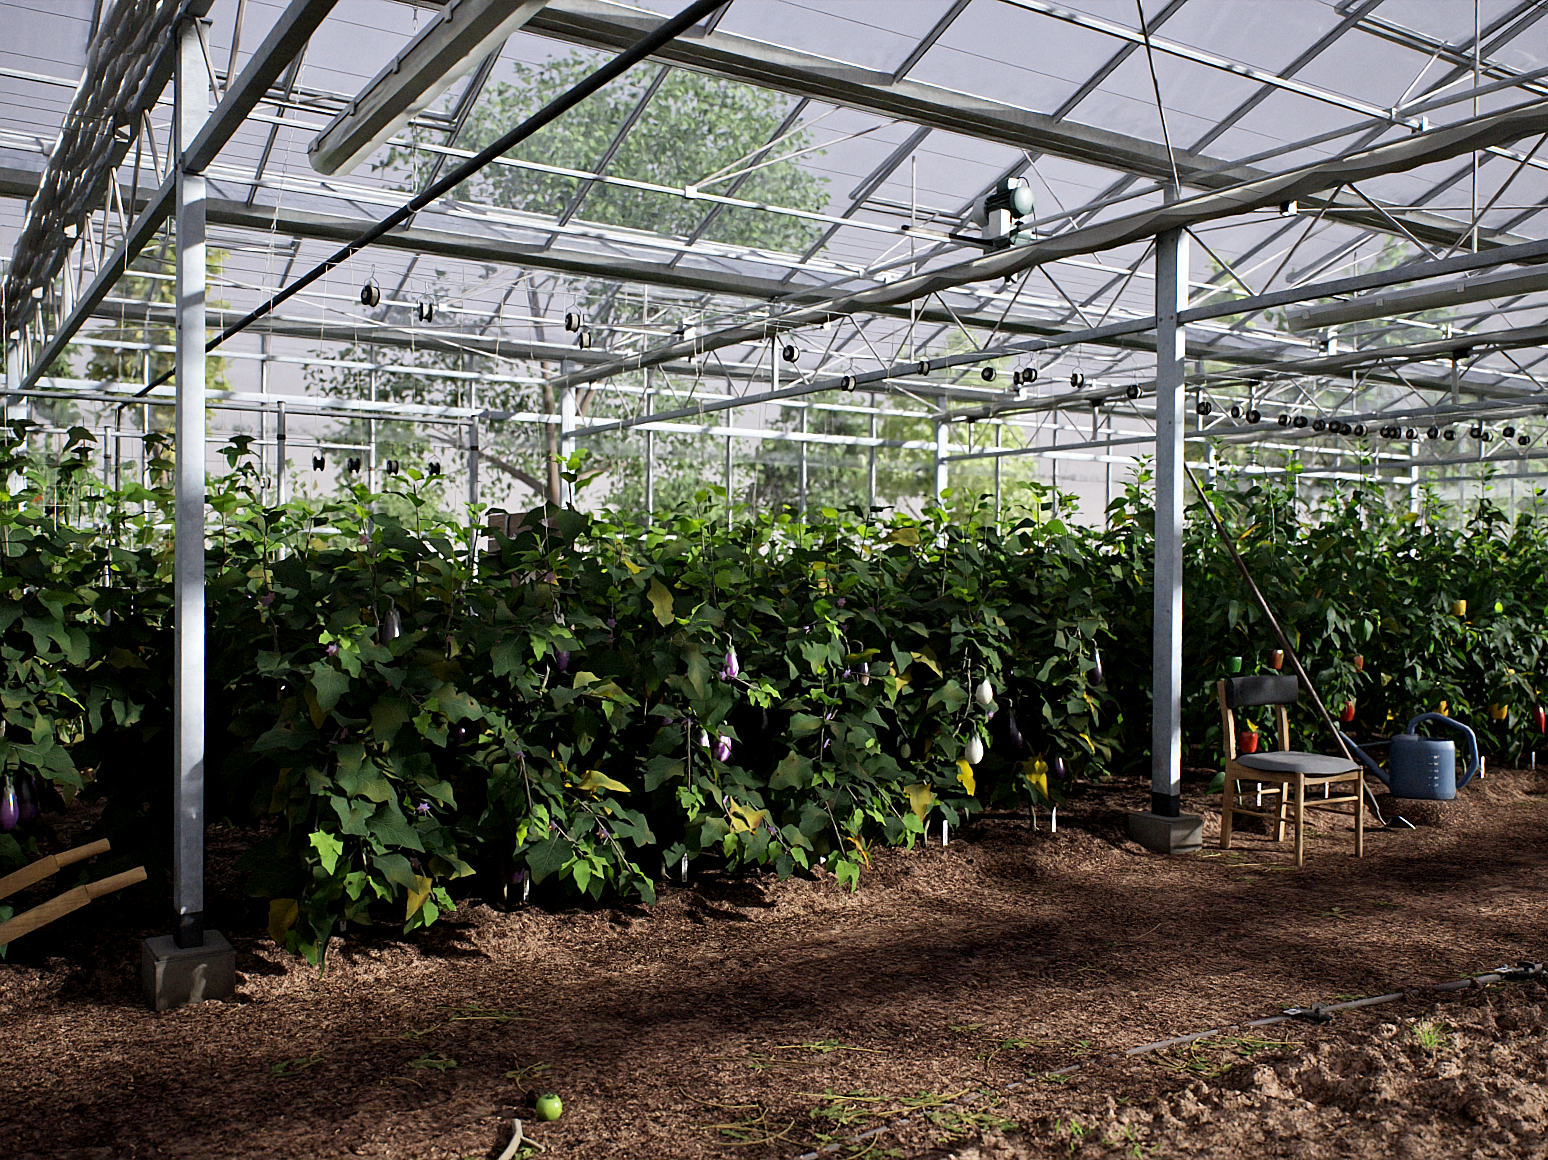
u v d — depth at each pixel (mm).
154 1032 3500
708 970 4090
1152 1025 3632
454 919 4383
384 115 3219
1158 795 5995
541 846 3901
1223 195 5498
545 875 3793
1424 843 6131
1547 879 5415
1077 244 6163
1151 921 4711
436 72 2932
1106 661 6738
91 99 4475
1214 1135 2676
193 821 3787
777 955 4252
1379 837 6264
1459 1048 3208
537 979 3984
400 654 4019
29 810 3843
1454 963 4232
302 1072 3239
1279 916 4794
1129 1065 3321
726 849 4330
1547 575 7933
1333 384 15579
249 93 3148
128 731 4301
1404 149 4835
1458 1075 3034
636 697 4869
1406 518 8008
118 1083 3160
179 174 3791
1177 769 5960
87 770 7429
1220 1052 3419
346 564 4243
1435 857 5805
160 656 4332
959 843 5617
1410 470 17762
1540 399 8562
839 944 4391
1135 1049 3424
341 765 3755
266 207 6899
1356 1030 3598
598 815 4162
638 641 5332
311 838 3556
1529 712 7918
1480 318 11365
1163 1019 3678
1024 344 6717
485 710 4226
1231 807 5949
